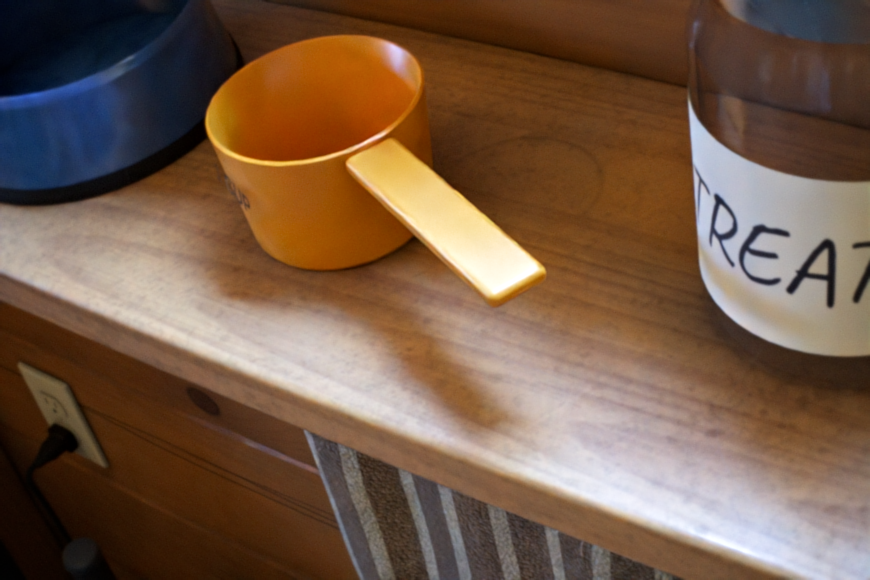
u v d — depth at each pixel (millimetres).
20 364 1251
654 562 432
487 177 563
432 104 609
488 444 457
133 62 584
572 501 436
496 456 452
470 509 637
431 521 680
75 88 576
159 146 603
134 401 1158
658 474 435
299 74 561
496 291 427
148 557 1414
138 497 1312
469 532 652
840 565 396
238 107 549
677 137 562
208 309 531
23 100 577
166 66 596
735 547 409
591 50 610
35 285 564
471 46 639
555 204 543
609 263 512
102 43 686
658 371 468
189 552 1328
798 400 447
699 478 431
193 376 530
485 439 459
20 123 582
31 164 593
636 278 504
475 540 653
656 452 442
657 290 497
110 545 1463
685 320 484
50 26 695
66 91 576
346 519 717
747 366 462
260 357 506
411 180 475
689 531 416
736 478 428
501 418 464
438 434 464
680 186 539
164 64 595
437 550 698
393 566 729
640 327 485
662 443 444
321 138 580
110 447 1265
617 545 438
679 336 478
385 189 474
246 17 697
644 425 451
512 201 549
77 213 595
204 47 617
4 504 1480
